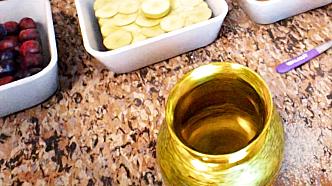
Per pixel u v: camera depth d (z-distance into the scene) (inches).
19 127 15.80
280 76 17.57
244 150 10.80
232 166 11.47
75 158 14.78
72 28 19.94
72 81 17.41
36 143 15.27
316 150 14.95
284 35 19.58
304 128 15.62
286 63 17.95
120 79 17.46
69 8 21.10
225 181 11.35
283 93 16.87
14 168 14.60
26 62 16.47
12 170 14.55
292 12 20.07
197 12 18.57
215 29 17.99
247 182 11.48
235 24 20.18
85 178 14.23
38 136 15.49
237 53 18.62
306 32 19.76
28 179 14.29
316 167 14.46
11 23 17.97
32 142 15.31
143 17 18.34
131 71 17.79
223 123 15.40
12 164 14.71
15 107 15.81
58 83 16.94
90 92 16.96
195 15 18.41
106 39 17.22
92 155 14.85
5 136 15.54
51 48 16.04
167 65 18.05
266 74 17.65
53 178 14.28
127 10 18.59
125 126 15.70
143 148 15.00
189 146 11.02
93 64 18.13
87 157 14.80
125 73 17.71
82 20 17.29
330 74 17.70
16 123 15.93
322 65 18.10
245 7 19.71
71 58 18.42
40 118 16.07
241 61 18.23
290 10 19.79
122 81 17.37
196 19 18.20
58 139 15.36
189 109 14.89
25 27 18.07
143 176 14.22
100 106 16.42
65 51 18.76
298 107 16.35
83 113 16.19
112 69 17.06
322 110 16.26
